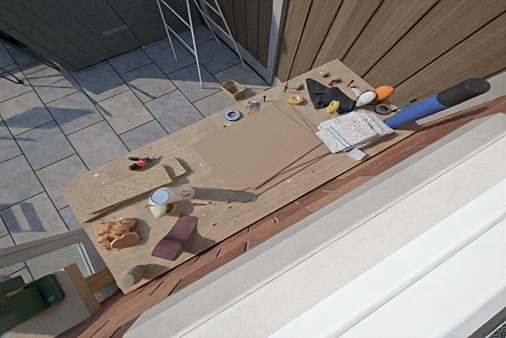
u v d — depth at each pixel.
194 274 0.385
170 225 0.548
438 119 0.703
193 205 0.565
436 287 0.160
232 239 0.515
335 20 0.787
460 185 0.249
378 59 0.753
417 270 0.182
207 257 0.465
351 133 0.580
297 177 0.593
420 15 0.558
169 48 1.786
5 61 1.720
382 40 0.691
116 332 0.300
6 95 1.621
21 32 1.268
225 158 0.586
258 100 0.670
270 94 0.678
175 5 1.580
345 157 0.612
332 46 0.882
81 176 0.585
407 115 0.544
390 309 0.161
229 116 0.651
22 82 1.660
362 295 0.185
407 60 0.673
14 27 1.229
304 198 0.551
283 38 1.126
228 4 1.314
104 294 0.665
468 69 0.560
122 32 1.573
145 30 1.649
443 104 0.448
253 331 0.199
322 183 0.589
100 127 1.548
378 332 0.149
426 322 0.139
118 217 0.553
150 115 1.584
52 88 1.646
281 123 0.623
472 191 0.243
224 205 0.566
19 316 0.427
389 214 0.242
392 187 0.260
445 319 0.135
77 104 1.605
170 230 0.526
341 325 0.168
